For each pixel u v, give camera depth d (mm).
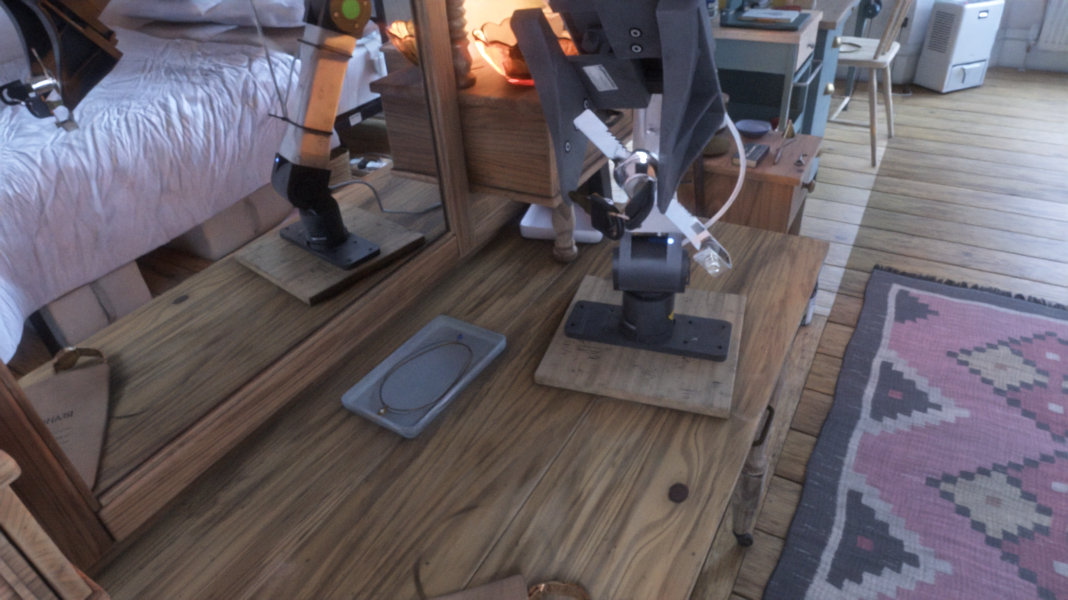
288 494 661
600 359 780
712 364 758
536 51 394
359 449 706
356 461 692
